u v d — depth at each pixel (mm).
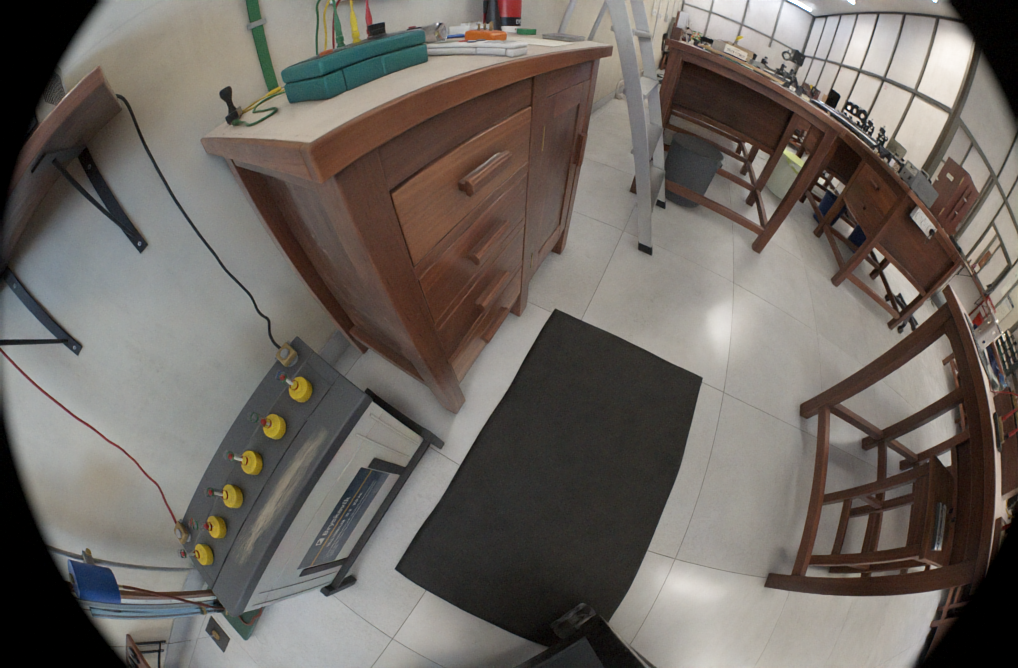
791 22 3136
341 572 472
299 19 291
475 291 621
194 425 427
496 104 379
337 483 392
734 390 926
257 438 331
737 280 1233
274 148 176
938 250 583
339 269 522
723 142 2352
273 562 256
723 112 1334
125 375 229
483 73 276
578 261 1224
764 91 773
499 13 664
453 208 415
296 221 459
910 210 652
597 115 2274
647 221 1154
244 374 575
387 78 263
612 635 340
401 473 630
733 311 1127
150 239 249
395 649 434
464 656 450
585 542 665
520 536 673
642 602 552
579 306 1099
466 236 487
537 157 589
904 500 312
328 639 403
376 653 412
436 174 344
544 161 641
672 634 473
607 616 532
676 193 1420
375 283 353
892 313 1076
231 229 429
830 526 574
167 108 170
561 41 498
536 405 887
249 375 593
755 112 1208
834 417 836
